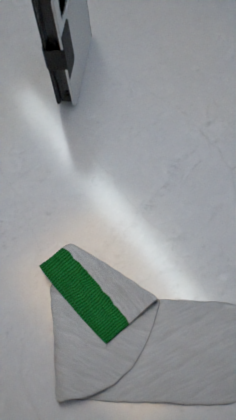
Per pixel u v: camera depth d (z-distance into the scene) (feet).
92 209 1.893
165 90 2.020
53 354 1.753
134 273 1.824
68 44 1.747
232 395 1.693
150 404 1.700
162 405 1.698
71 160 1.948
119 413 1.694
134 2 2.141
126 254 1.844
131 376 1.720
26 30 2.115
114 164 1.939
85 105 2.010
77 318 1.755
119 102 2.010
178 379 1.709
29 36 2.107
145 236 1.860
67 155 1.954
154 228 1.868
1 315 1.794
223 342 1.743
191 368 1.721
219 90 2.015
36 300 1.806
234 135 1.960
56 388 1.687
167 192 1.904
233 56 2.056
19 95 2.030
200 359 1.729
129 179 1.921
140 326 1.758
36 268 1.837
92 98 2.018
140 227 1.870
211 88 2.018
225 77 2.030
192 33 2.091
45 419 1.693
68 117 1.997
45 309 1.796
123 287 1.771
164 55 2.064
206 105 1.998
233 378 1.708
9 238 1.870
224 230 1.859
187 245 1.847
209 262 1.829
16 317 1.791
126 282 1.775
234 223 1.865
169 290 1.805
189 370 1.719
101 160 1.945
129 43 2.084
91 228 1.873
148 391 1.701
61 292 1.777
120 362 1.725
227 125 1.972
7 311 1.797
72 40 1.800
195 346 1.741
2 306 1.802
